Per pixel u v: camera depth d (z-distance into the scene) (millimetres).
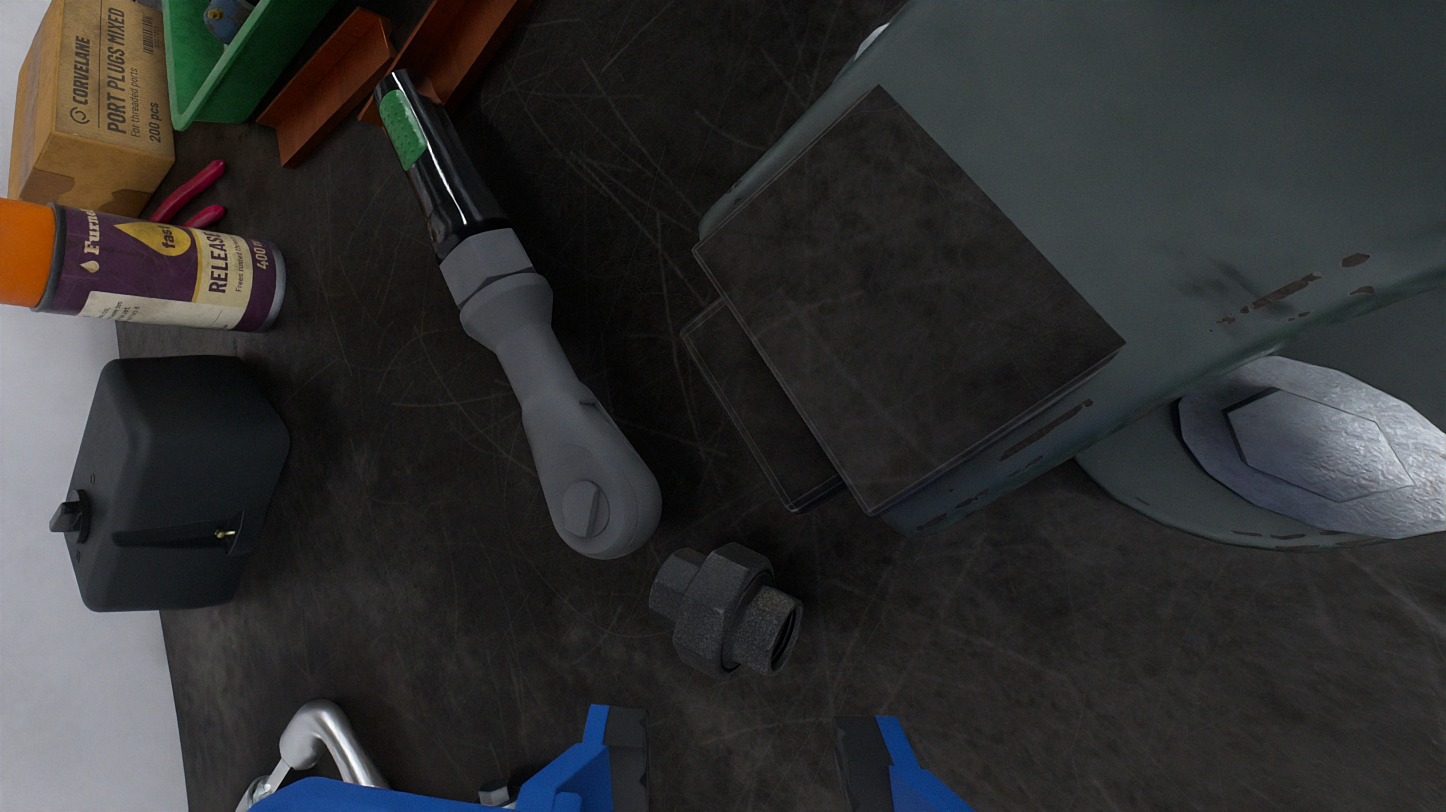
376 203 425
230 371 473
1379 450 128
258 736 396
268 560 426
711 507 248
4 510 534
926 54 140
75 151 598
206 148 612
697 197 284
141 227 422
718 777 218
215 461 401
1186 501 148
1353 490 128
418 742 311
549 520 294
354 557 372
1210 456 146
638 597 257
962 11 135
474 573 314
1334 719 142
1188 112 104
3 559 508
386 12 463
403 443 365
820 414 140
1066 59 119
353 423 396
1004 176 125
